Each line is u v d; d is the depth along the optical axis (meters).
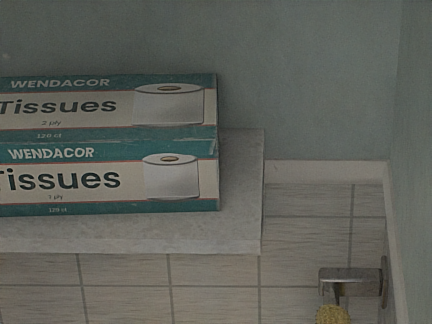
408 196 1.068
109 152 1.044
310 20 1.139
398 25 1.148
